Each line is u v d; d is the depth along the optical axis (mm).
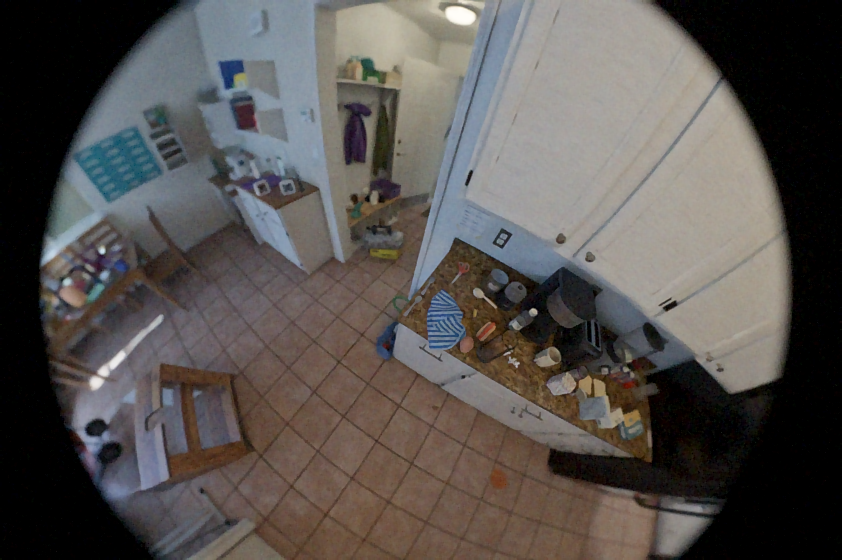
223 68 690
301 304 1706
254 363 1295
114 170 683
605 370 707
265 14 466
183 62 679
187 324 1296
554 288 749
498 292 1013
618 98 215
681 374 610
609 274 469
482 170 499
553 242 523
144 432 428
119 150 646
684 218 258
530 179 450
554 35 195
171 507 482
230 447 754
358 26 837
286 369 1336
